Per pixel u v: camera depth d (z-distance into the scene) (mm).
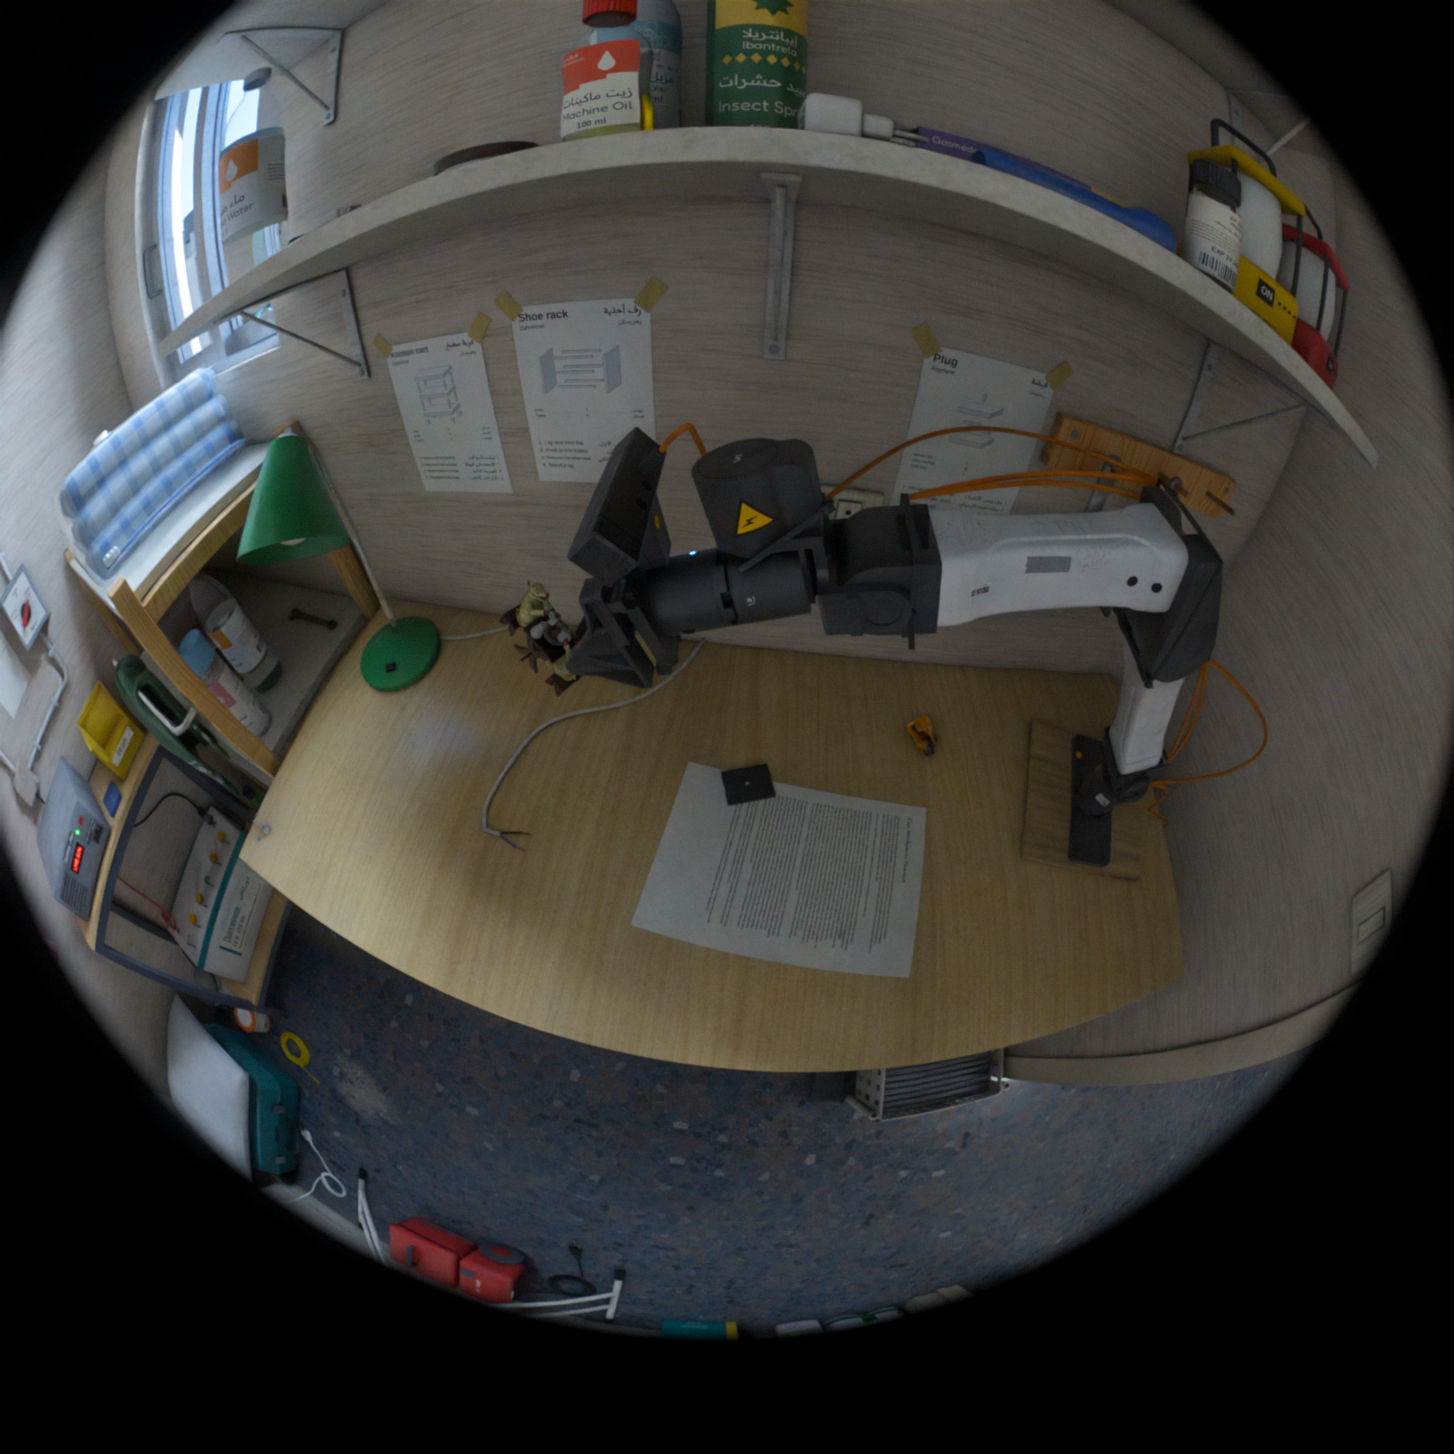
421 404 471
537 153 141
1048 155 210
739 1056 291
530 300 384
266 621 697
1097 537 227
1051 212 126
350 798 456
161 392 438
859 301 354
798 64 156
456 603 720
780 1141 555
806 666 655
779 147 135
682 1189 426
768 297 360
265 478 335
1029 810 464
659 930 393
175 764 507
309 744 502
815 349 393
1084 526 236
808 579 299
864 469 360
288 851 376
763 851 462
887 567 256
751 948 380
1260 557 365
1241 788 332
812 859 453
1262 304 119
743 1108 643
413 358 429
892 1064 269
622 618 309
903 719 587
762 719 591
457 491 558
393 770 498
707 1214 352
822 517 276
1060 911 364
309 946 770
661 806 500
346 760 496
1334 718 179
